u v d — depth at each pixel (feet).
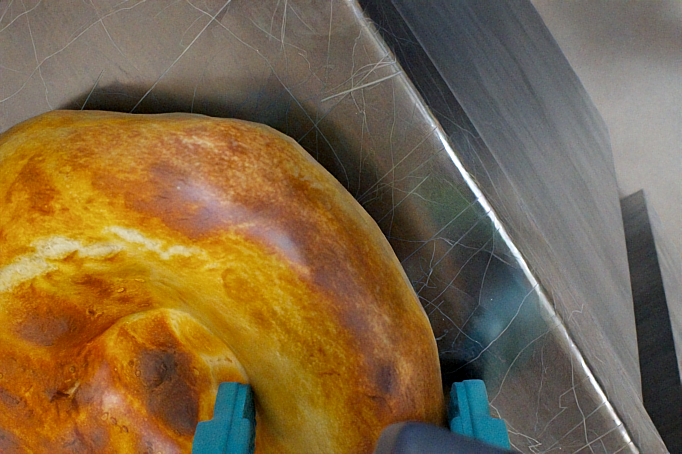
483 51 1.688
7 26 0.958
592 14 3.418
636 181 3.635
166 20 0.903
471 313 0.940
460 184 0.887
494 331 0.941
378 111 0.881
